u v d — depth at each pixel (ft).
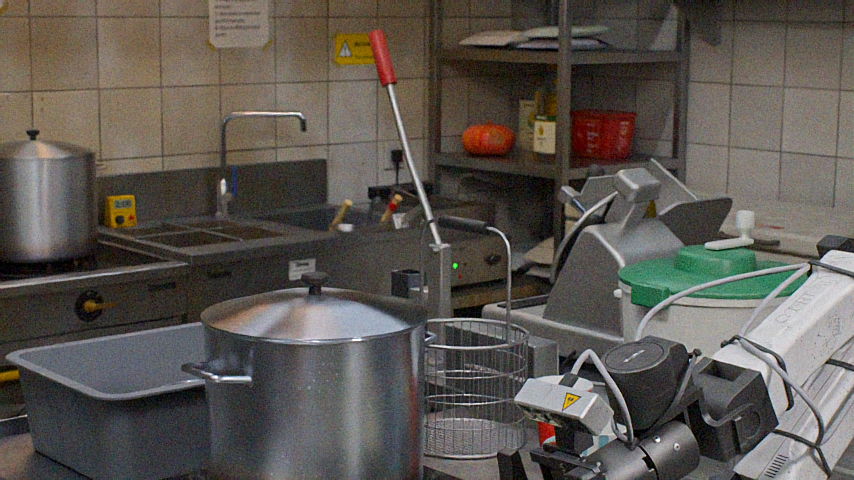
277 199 14.751
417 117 15.953
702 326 6.577
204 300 12.189
